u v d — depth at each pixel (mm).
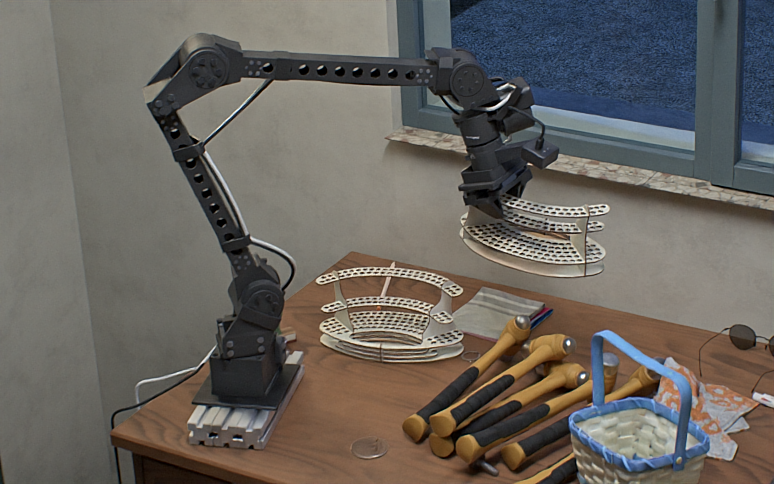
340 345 3163
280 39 3430
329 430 2941
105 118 3737
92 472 4090
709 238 3122
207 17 3499
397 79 2824
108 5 3616
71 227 3878
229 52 2752
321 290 3379
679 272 3178
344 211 3509
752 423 2901
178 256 3780
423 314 3277
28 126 3707
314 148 3488
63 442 3984
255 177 3591
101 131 3757
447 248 3416
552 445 2871
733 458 2810
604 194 3195
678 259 3169
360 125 3411
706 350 3114
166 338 3891
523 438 2893
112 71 3678
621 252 3223
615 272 3246
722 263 3127
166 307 3855
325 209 3531
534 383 3043
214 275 3749
